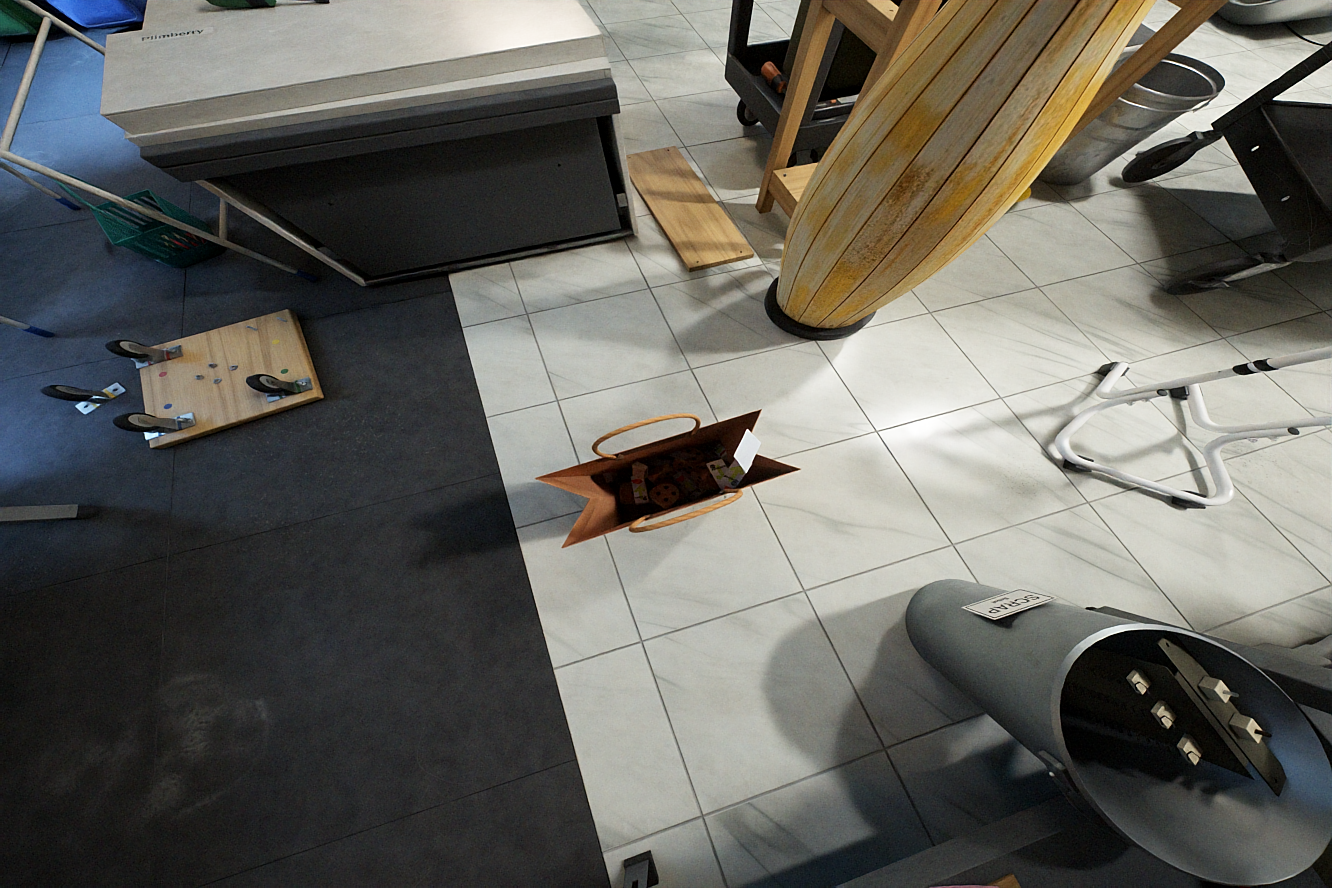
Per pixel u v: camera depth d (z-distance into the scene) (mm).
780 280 668
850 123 399
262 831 472
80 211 866
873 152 376
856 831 476
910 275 501
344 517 615
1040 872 365
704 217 850
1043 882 363
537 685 531
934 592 551
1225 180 935
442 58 461
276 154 478
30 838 468
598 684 532
